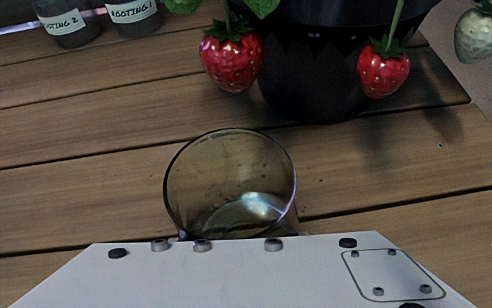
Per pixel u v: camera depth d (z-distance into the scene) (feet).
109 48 1.252
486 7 0.526
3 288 0.711
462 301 0.205
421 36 1.127
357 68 0.508
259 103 0.986
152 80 1.112
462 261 0.656
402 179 0.790
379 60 0.468
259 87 1.028
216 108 0.990
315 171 0.828
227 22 0.519
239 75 0.552
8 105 1.115
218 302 0.232
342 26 0.547
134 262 0.313
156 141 0.937
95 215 0.809
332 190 0.792
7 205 0.851
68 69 1.200
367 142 0.866
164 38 1.249
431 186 0.770
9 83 1.195
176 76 1.111
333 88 0.743
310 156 0.856
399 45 0.656
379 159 0.831
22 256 0.757
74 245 0.768
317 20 0.546
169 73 1.113
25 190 0.876
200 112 0.987
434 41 5.382
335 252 0.316
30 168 0.923
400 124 0.893
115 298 0.240
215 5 1.366
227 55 0.522
